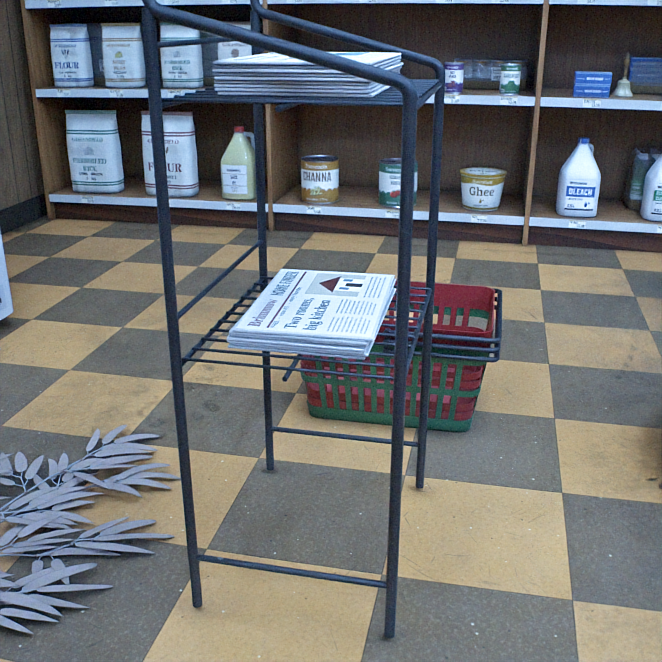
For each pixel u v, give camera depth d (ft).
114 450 5.145
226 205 10.732
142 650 3.616
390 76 2.697
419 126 11.142
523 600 3.932
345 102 2.844
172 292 3.213
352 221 10.530
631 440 5.427
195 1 9.772
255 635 3.712
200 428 5.604
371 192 11.269
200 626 3.767
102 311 7.837
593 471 5.058
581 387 6.214
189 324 7.501
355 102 2.836
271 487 4.900
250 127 11.687
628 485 4.901
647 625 3.751
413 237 10.429
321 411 5.713
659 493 4.813
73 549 4.258
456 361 5.249
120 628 3.749
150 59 2.856
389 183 10.270
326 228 10.648
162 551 4.304
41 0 10.194
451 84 9.615
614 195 10.909
